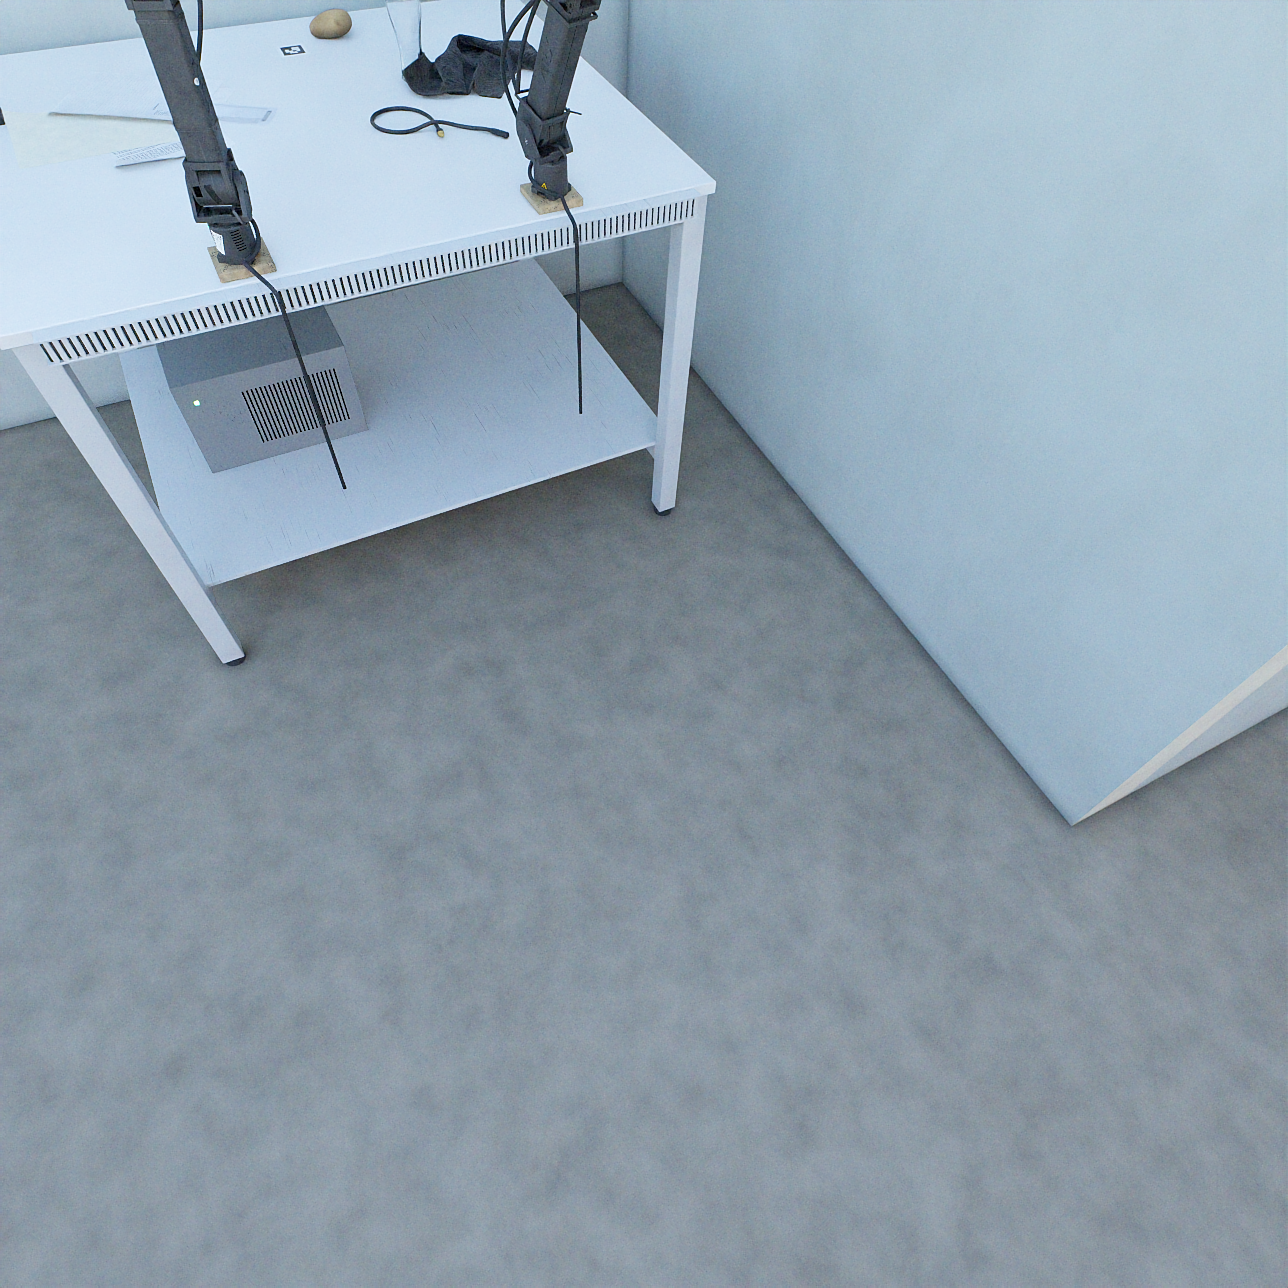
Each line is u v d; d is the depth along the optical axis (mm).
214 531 1917
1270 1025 1635
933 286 1665
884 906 1733
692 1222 1406
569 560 2232
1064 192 1342
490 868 1738
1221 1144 1512
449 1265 1357
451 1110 1483
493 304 2477
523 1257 1367
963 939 1702
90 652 1993
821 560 2277
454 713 1946
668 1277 1362
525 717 1949
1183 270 1218
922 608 2068
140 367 2234
